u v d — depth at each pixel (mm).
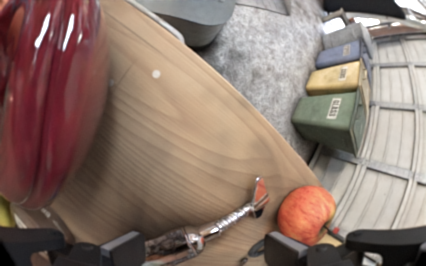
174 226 106
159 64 91
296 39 1031
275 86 978
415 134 285
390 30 623
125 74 84
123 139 88
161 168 98
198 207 111
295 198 125
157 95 93
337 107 692
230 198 121
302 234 94
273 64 958
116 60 80
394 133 518
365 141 764
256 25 885
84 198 77
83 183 77
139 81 88
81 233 72
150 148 95
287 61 1004
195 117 103
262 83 937
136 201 93
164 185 100
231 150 116
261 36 906
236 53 855
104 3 67
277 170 136
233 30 833
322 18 1202
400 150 412
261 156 127
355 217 532
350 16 960
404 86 466
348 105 617
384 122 650
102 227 82
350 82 662
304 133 1044
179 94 98
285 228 113
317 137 922
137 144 91
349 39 845
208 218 116
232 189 120
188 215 109
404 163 339
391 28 596
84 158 52
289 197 135
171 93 96
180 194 105
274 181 137
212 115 107
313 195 113
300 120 951
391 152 496
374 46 904
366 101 648
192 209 110
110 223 85
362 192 599
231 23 823
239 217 107
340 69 796
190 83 100
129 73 85
